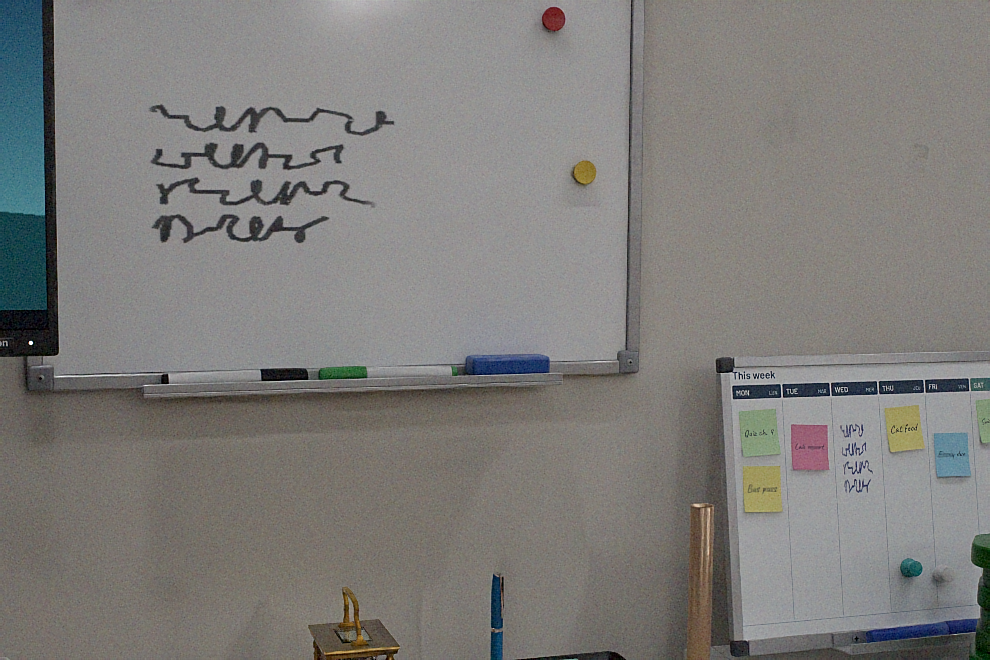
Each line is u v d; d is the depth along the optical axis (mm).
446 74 1285
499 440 1347
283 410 1277
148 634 1255
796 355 1365
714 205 1398
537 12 1308
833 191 1441
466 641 1354
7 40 952
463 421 1333
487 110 1301
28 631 1221
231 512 1269
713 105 1388
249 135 1233
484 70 1297
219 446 1261
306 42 1242
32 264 972
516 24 1303
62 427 1215
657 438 1401
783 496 1348
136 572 1247
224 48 1219
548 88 1318
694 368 1407
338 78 1254
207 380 1210
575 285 1345
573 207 1337
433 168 1289
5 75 954
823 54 1423
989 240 1508
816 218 1437
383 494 1314
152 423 1240
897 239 1471
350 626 1132
